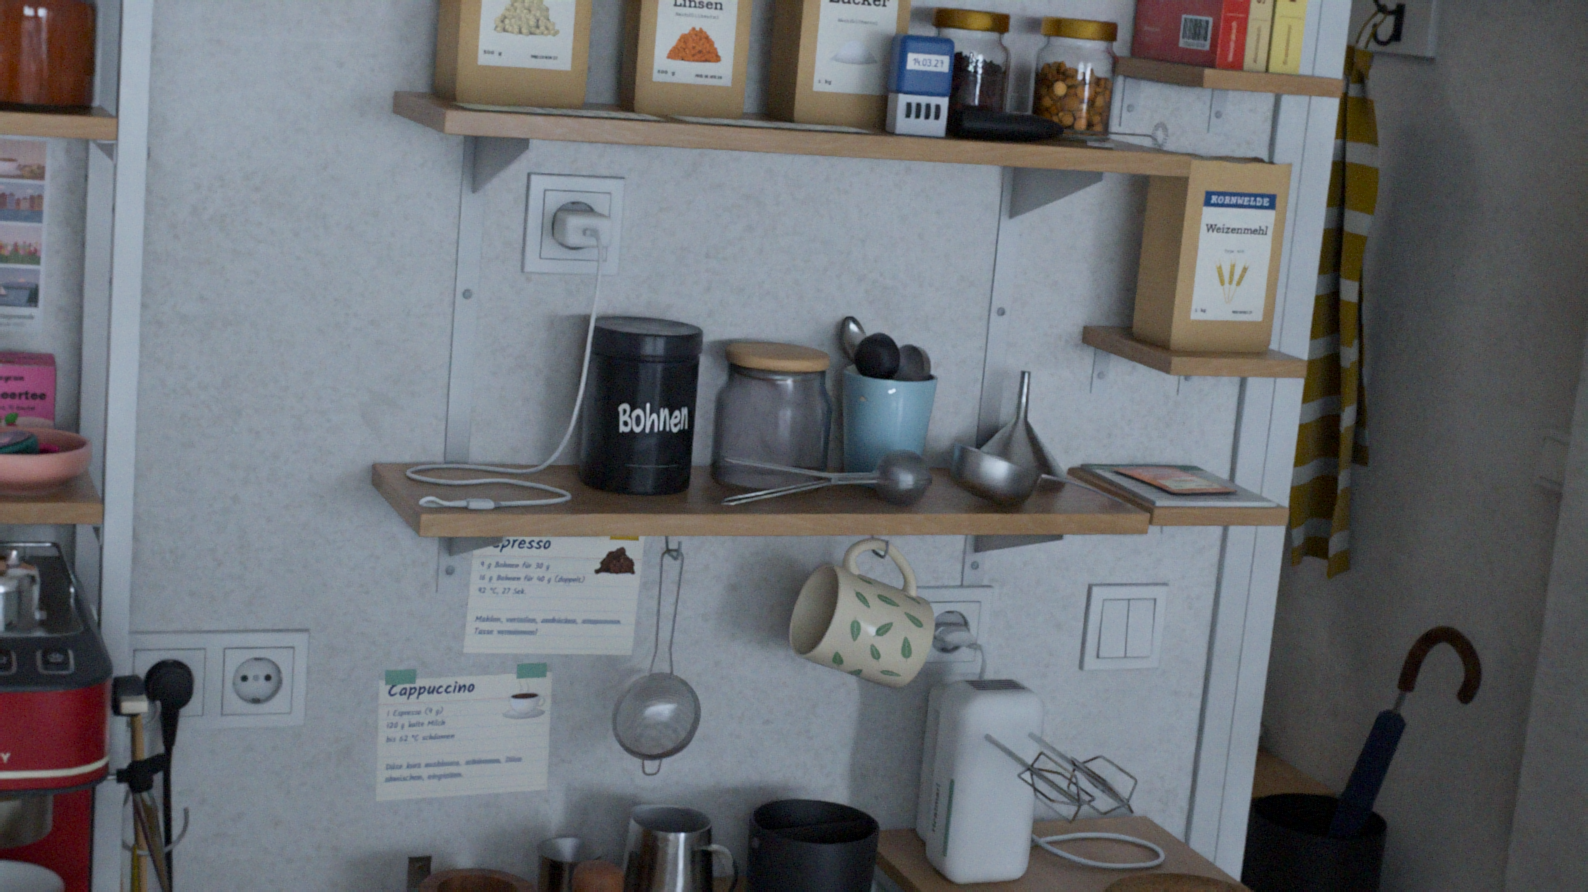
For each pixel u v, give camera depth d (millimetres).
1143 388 2255
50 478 1699
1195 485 2165
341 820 2061
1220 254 2109
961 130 1966
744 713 2176
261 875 2046
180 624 1978
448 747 2081
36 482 1696
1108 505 2092
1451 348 3608
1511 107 3485
